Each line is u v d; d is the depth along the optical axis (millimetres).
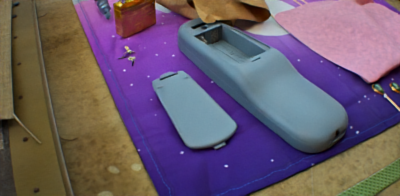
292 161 258
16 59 253
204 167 254
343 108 277
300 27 382
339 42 359
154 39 364
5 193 171
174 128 280
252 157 261
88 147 266
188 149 265
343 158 261
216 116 281
